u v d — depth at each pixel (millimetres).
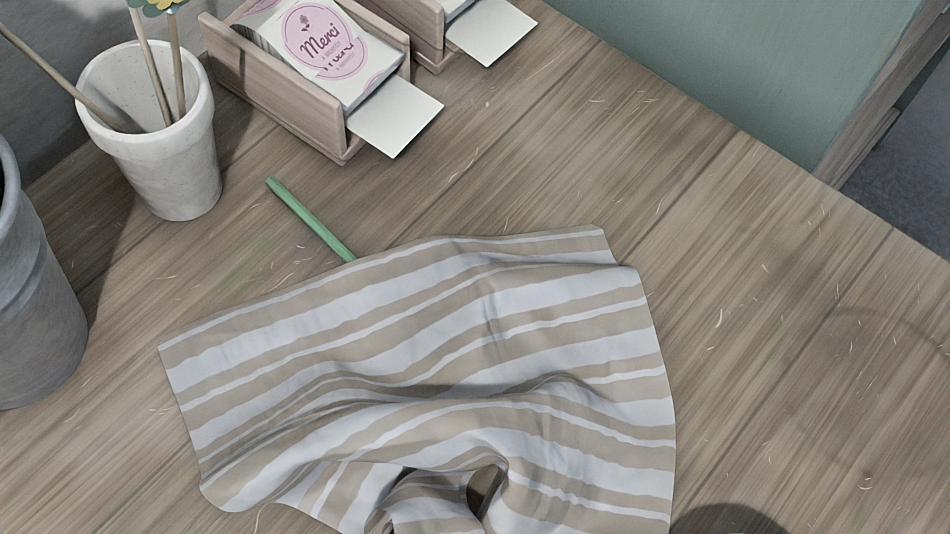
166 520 570
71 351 595
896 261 671
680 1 717
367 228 667
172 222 663
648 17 751
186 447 590
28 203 524
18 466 582
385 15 719
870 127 1249
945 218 1761
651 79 737
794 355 635
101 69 591
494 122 713
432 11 670
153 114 641
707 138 714
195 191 634
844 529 583
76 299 605
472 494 584
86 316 628
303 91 637
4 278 490
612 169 697
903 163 1813
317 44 655
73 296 594
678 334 639
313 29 656
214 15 784
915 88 1666
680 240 672
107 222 661
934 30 1329
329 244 653
